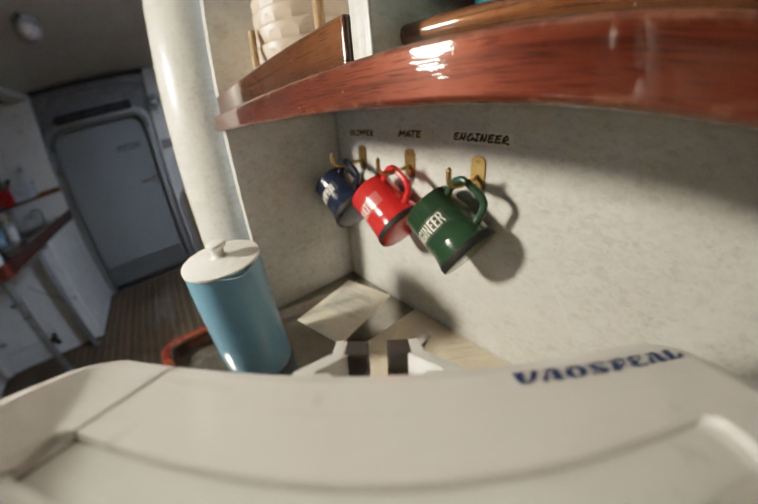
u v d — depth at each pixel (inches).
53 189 68.17
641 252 8.72
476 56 3.30
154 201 96.41
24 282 52.42
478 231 12.65
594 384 2.10
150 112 83.23
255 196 19.75
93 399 2.09
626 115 7.66
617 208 9.06
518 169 12.04
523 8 3.46
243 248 15.88
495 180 13.23
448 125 14.17
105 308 80.26
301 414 2.20
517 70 2.97
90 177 78.43
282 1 11.25
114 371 2.68
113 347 65.95
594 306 10.99
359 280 27.21
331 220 24.92
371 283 26.57
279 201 21.12
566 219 10.99
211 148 18.46
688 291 7.49
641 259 8.79
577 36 2.27
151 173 92.57
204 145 18.20
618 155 8.40
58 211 71.43
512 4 3.56
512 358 16.04
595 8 2.73
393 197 16.71
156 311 81.31
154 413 2.05
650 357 2.25
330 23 5.60
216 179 19.50
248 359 15.92
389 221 16.14
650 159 7.52
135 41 52.65
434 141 15.31
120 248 92.35
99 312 73.93
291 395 2.49
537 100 2.97
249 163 18.66
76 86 64.48
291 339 20.67
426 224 13.81
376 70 4.79
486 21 4.03
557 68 2.59
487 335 17.19
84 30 38.13
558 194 10.92
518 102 3.19
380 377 2.84
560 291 12.26
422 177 17.07
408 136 16.66
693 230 6.93
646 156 7.60
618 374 2.14
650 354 2.32
